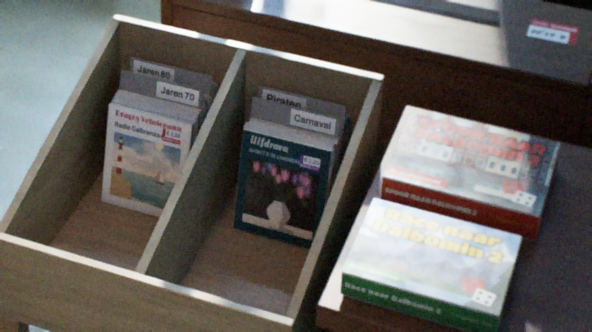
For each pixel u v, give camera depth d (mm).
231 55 2709
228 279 2571
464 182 2373
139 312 2373
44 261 2411
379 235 2270
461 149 2451
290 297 2529
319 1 2977
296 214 2627
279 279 2570
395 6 2957
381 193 2408
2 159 4094
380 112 2641
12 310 2502
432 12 2935
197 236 2613
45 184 2582
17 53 4571
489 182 2373
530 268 2275
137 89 2726
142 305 2362
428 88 2858
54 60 4534
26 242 2424
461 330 2158
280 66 2674
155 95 2713
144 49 2789
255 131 2620
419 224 2292
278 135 2610
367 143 2577
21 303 2483
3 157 4102
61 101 4340
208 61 2738
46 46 4605
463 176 2387
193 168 2510
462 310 2137
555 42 2834
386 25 2894
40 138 4179
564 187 2451
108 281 2369
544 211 2396
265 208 2650
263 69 2693
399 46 2835
